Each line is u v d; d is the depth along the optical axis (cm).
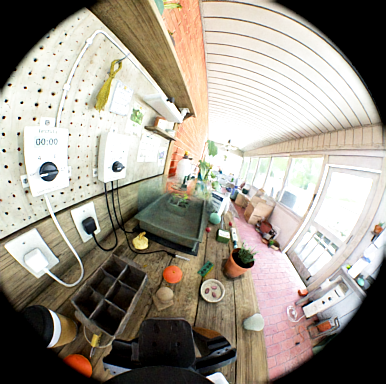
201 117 153.1
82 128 11.3
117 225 31.9
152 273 20.7
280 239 145.5
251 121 179.9
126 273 16.2
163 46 7.6
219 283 19.3
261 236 179.6
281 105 76.2
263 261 109.1
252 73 51.7
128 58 8.7
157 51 9.1
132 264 17.4
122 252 23.6
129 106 20.7
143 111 27.4
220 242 39.1
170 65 14.8
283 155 188.9
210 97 145.0
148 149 41.5
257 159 379.7
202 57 46.4
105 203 24.5
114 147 19.7
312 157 85.8
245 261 21.2
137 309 10.1
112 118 17.7
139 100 22.7
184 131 93.3
